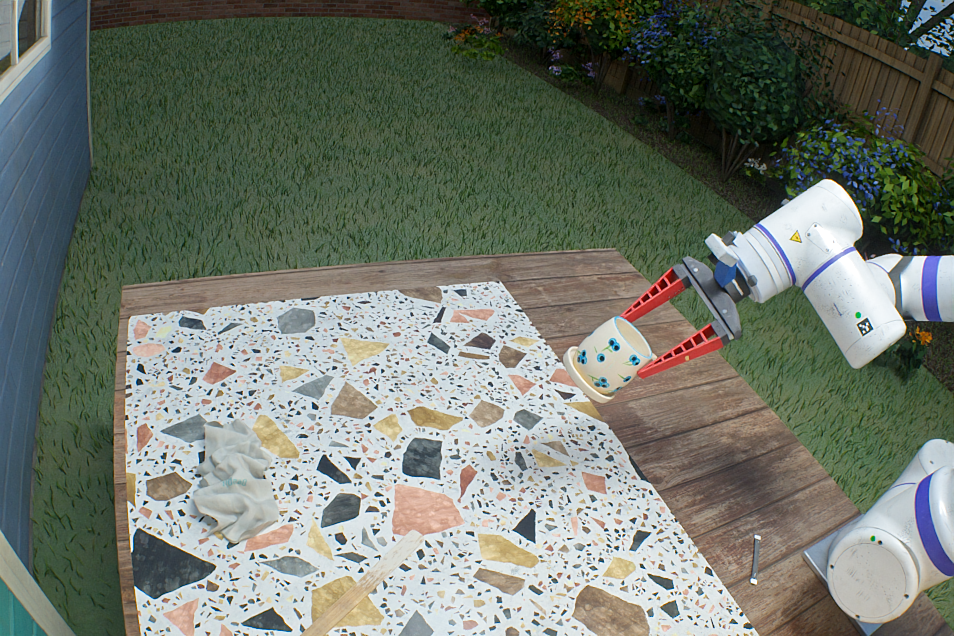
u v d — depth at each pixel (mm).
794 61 4078
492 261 1588
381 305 1350
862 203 3602
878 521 696
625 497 1028
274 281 1353
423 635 763
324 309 1302
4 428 1406
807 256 751
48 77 2059
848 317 712
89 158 3283
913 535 629
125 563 736
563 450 1097
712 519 1014
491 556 890
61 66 2290
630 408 1223
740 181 5258
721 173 5287
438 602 810
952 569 583
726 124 4702
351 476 965
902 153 3356
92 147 3332
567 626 808
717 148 5872
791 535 1001
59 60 2240
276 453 970
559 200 3948
